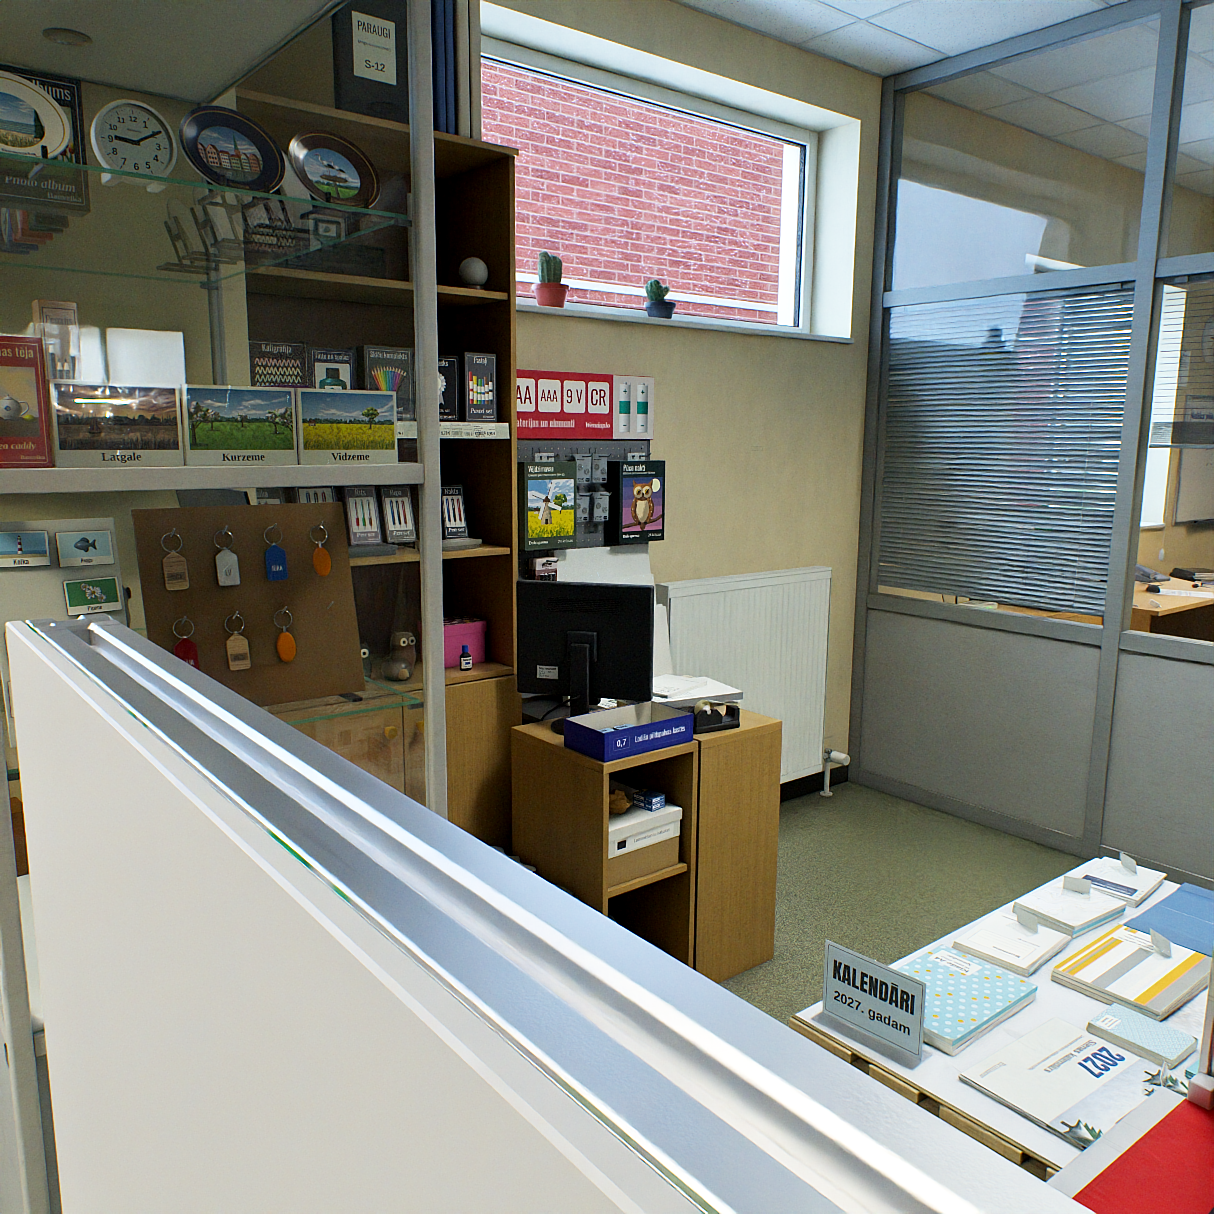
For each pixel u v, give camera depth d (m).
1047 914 2.292
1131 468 3.478
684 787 2.723
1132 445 3.467
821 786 4.463
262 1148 0.189
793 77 3.772
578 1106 0.111
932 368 4.095
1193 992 2.002
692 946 2.786
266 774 0.237
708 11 3.450
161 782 0.221
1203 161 5.254
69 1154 0.396
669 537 3.707
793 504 4.105
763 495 3.988
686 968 0.139
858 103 4.012
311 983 0.159
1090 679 3.679
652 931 2.895
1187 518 6.446
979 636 4.009
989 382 3.911
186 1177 0.241
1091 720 3.692
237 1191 0.206
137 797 0.241
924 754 4.265
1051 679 3.795
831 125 4.103
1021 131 4.733
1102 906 2.334
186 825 0.208
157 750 0.233
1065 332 3.660
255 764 0.245
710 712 2.759
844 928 3.207
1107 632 3.599
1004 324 3.839
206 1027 0.212
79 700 0.286
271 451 1.382
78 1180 0.384
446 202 2.937
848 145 4.089
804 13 3.465
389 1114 0.139
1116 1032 1.855
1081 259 5.226
